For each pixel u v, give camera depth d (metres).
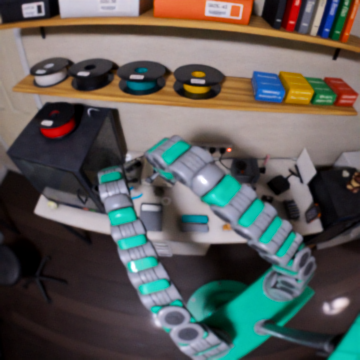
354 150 1.459
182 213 0.976
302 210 1.047
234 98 0.839
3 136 1.211
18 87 0.691
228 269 1.249
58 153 0.662
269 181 1.201
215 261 1.303
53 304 0.606
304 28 0.650
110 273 1.044
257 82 0.854
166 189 1.089
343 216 0.875
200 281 1.136
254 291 0.588
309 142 1.336
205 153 0.483
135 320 0.740
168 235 0.855
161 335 0.666
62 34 0.803
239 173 1.136
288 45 0.917
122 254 0.408
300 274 0.435
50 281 0.747
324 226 0.962
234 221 0.412
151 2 0.725
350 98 0.870
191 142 1.244
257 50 0.927
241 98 0.845
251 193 0.458
